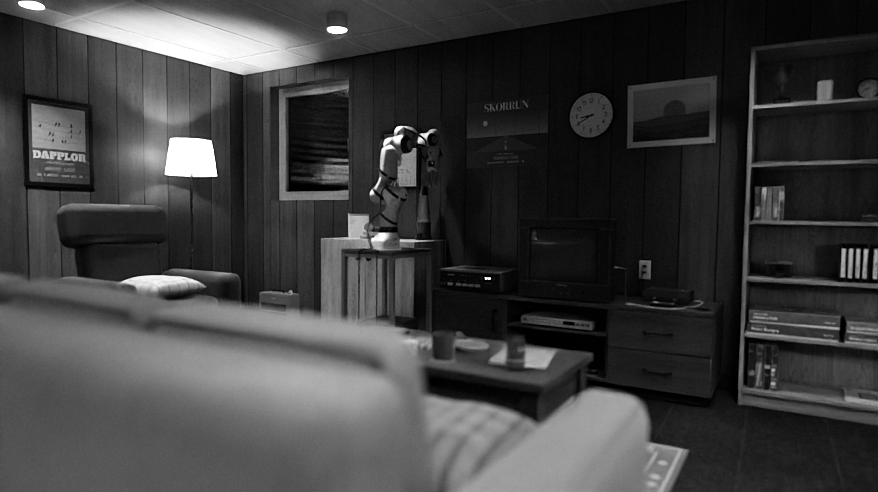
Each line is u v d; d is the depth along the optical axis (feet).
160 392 2.444
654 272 11.785
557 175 12.746
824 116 10.106
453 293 12.320
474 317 12.085
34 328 3.198
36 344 3.035
